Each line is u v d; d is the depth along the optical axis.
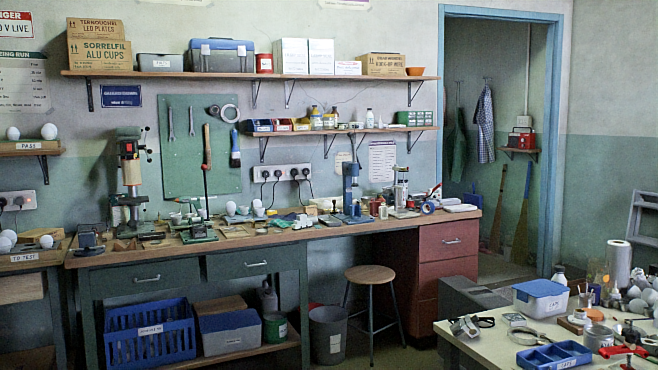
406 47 3.167
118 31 2.316
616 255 1.585
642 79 3.238
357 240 3.205
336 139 3.052
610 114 3.472
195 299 2.825
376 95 3.125
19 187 2.402
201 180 2.740
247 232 2.318
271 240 2.301
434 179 3.389
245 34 2.745
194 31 2.635
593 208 3.658
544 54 3.978
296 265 2.398
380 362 2.683
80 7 2.408
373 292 3.239
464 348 1.318
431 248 2.704
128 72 2.332
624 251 1.576
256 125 2.656
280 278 3.021
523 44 4.178
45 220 2.466
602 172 3.565
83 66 2.267
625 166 3.395
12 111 2.350
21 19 2.316
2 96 2.326
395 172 2.702
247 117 2.810
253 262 2.307
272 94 2.852
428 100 3.286
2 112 2.334
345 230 2.452
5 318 2.451
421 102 3.266
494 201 4.662
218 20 2.677
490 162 4.598
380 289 3.140
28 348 2.510
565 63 3.738
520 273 4.097
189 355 2.343
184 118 2.660
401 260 2.859
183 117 2.658
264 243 2.289
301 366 2.656
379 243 3.105
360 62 2.849
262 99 2.832
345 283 3.211
